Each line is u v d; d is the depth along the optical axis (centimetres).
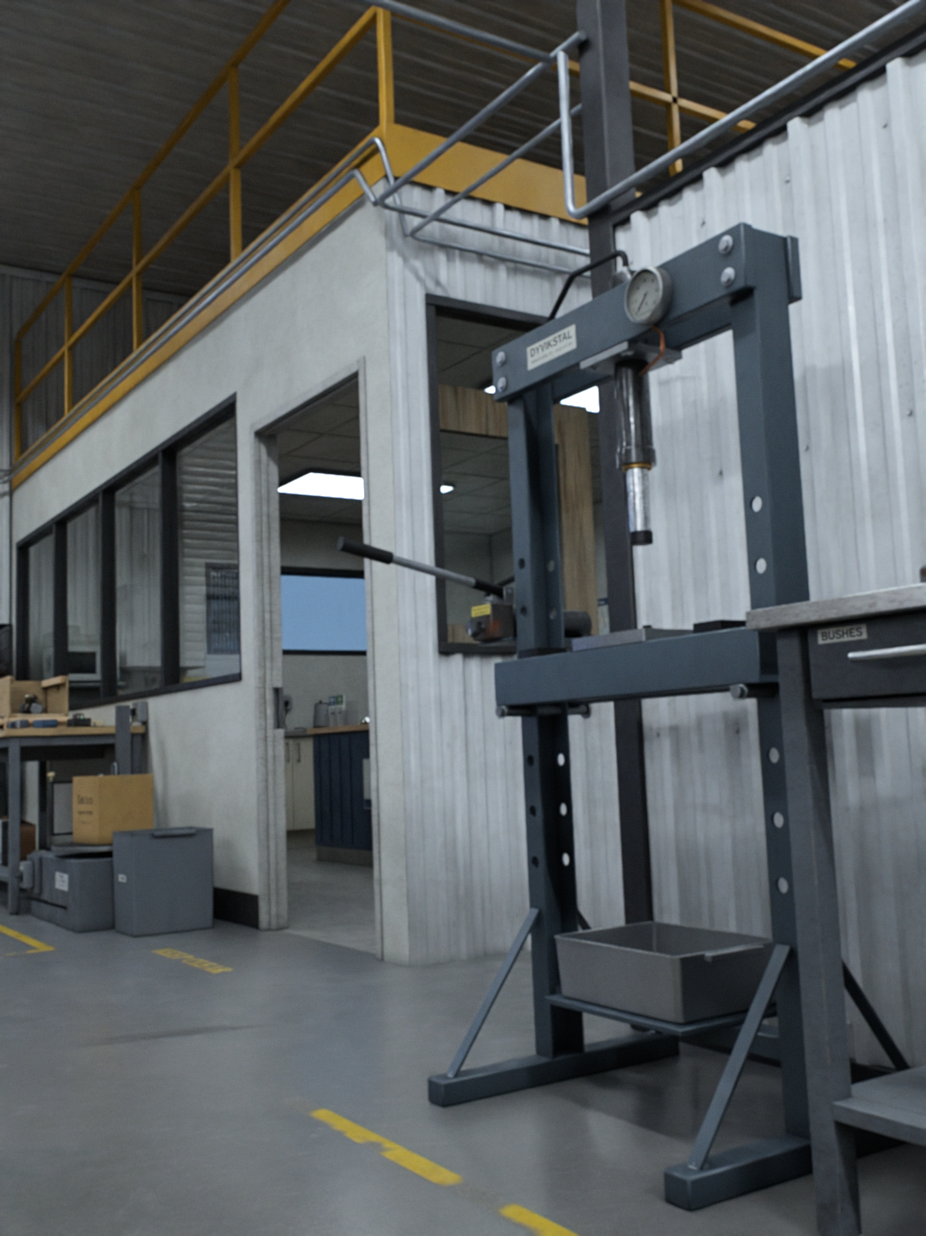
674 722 297.5
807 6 642.3
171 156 774.5
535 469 283.0
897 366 246.8
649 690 228.4
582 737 454.3
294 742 946.4
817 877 175.1
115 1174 212.8
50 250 905.3
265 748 515.5
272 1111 247.0
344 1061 285.0
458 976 386.5
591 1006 234.5
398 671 418.8
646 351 244.1
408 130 443.5
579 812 450.6
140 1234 185.3
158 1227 187.8
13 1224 191.4
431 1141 224.0
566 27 653.3
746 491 217.4
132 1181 208.9
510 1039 300.1
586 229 487.2
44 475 833.4
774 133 275.2
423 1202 193.9
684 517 296.8
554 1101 246.3
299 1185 203.8
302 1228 185.2
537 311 468.6
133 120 730.6
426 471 432.4
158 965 429.6
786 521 214.8
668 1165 206.4
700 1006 218.5
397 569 422.1
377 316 439.0
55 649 800.1
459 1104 246.8
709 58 687.0
